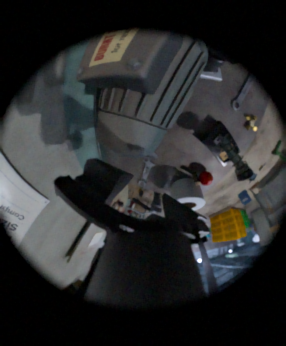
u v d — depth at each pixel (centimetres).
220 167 19.3
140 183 40.7
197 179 21.9
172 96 5.6
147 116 7.4
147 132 9.0
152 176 34.2
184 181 27.0
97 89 10.9
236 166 8.0
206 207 177.7
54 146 10.2
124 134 8.6
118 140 9.3
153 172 32.3
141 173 35.1
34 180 6.1
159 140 12.1
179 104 7.2
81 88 7.6
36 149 5.7
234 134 10.5
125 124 7.6
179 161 24.8
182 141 20.0
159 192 41.0
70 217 18.5
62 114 8.3
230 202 126.6
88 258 26.8
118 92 5.0
